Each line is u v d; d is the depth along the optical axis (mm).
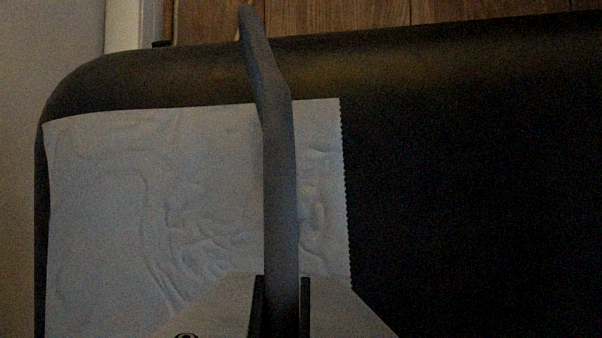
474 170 449
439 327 440
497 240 440
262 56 329
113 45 1129
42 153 542
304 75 492
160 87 514
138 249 488
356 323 169
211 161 488
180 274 479
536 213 437
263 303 188
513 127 449
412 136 462
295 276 184
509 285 435
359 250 457
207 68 513
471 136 454
